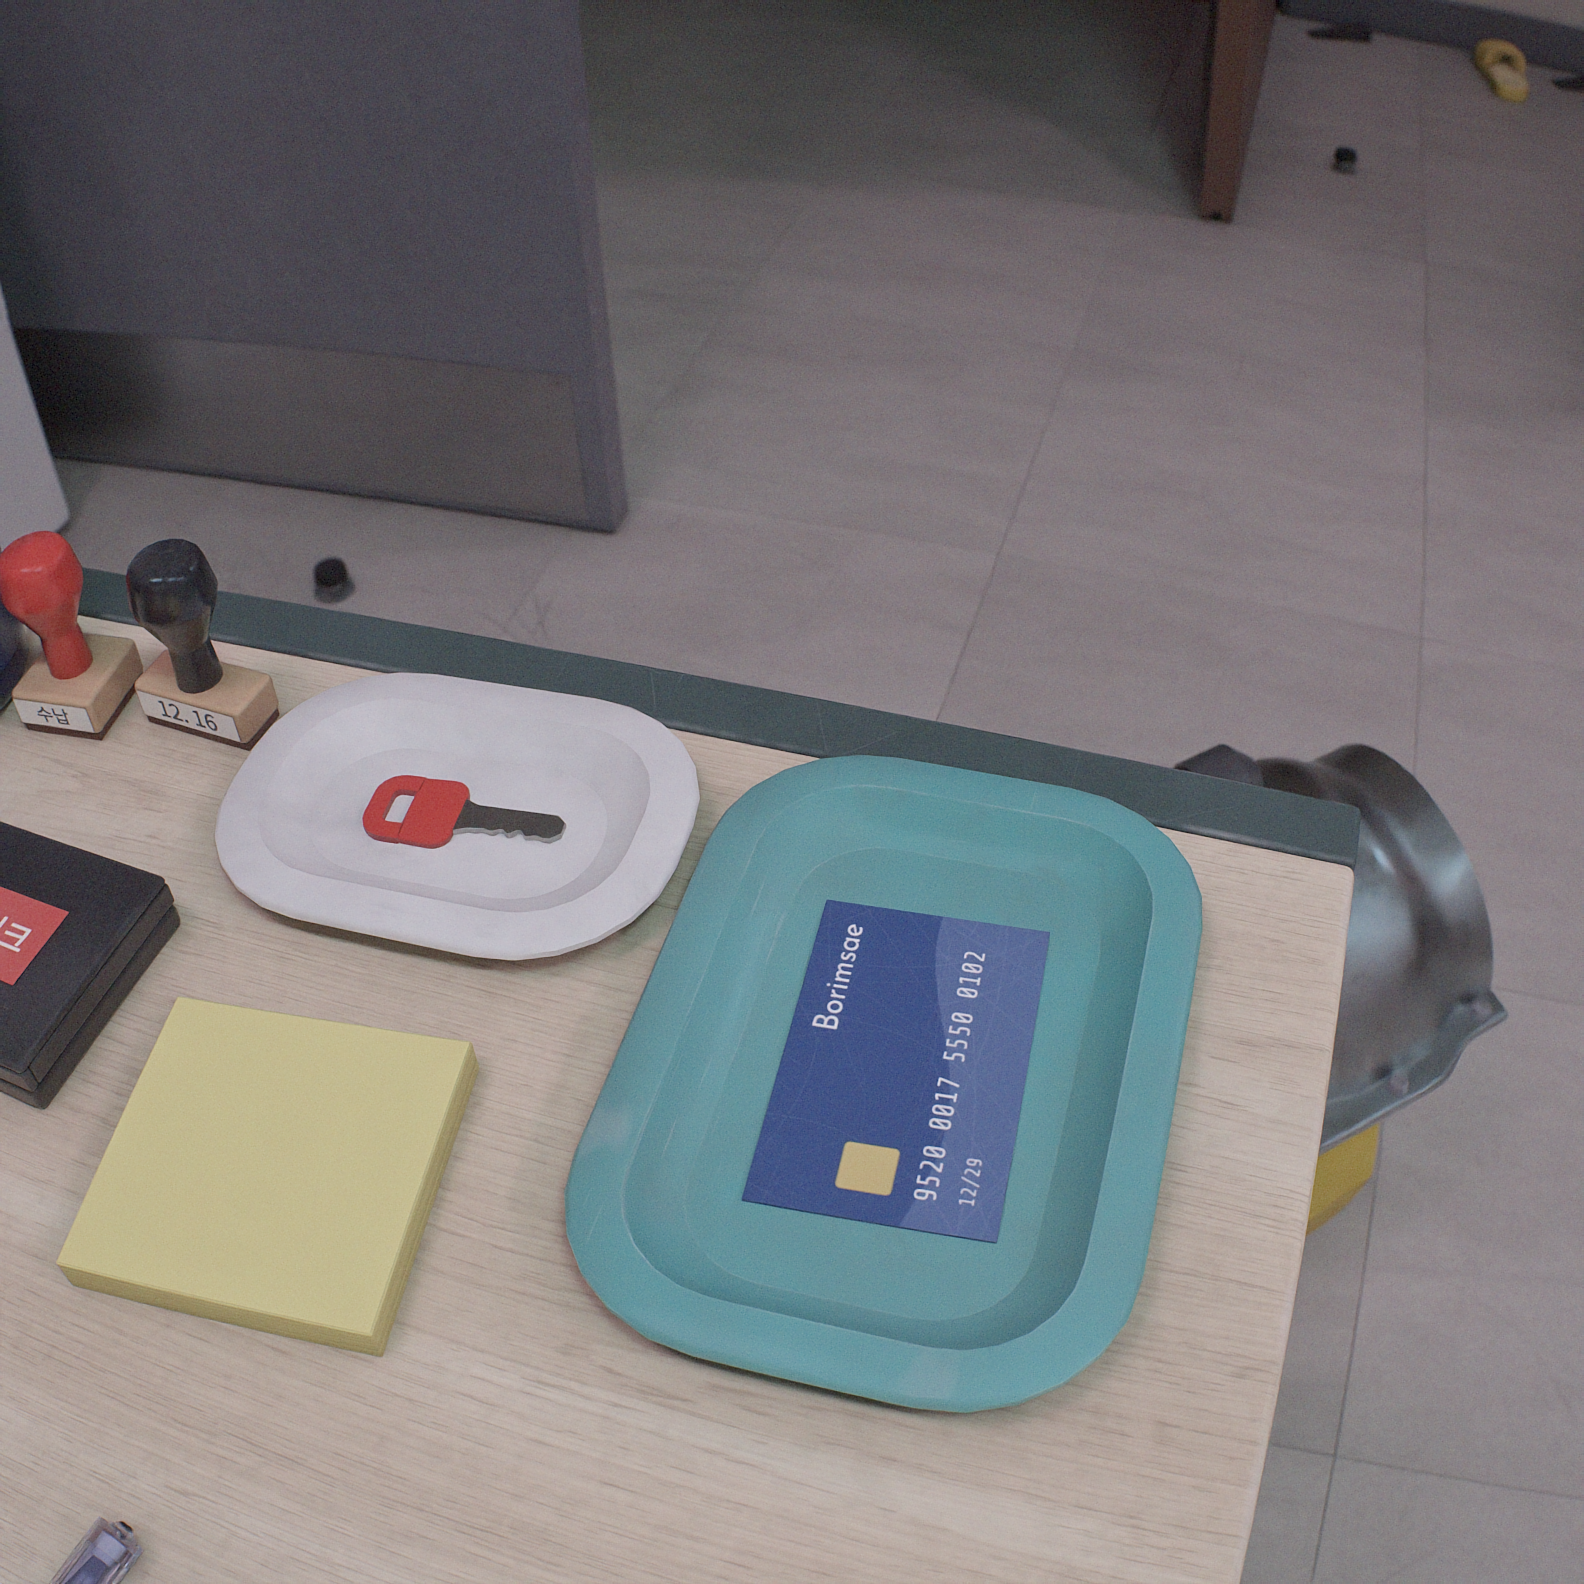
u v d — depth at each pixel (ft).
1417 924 3.080
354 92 4.892
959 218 7.627
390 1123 1.182
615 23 9.849
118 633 1.643
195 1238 1.114
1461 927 3.150
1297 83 8.996
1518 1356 3.600
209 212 5.386
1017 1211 1.140
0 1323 1.097
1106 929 1.310
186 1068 1.218
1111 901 1.322
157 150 5.252
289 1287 1.087
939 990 1.274
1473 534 5.819
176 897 1.386
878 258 7.344
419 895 1.340
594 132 8.534
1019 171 8.012
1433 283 7.203
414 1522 1.001
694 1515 1.004
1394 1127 4.082
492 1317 1.108
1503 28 9.397
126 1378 1.070
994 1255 1.116
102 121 5.220
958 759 1.471
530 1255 1.142
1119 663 5.350
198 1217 1.126
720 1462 1.030
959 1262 1.114
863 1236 1.131
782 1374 1.030
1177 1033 1.200
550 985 1.310
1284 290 7.117
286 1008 1.299
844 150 8.231
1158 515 5.909
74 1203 1.171
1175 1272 1.114
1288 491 6.008
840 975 1.288
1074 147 8.234
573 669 1.571
